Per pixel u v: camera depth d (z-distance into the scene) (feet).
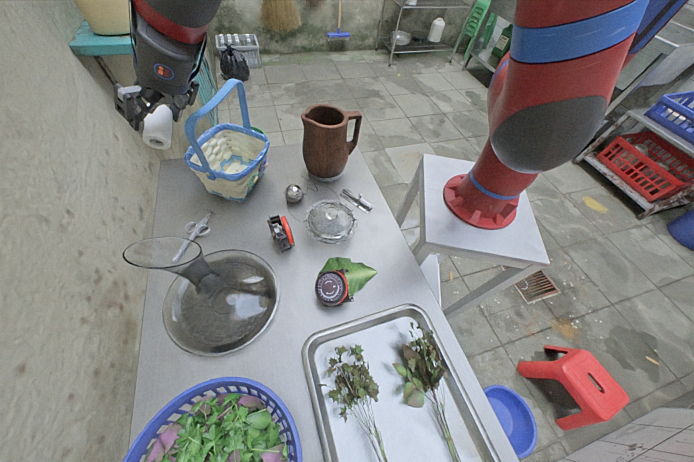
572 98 0.879
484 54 8.975
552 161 1.098
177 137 3.117
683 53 4.885
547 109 0.929
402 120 7.435
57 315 1.097
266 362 1.483
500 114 1.109
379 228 2.088
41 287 1.054
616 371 3.997
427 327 1.619
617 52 0.780
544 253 2.049
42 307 1.040
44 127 1.240
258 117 6.961
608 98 0.914
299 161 2.460
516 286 4.695
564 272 4.946
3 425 0.832
